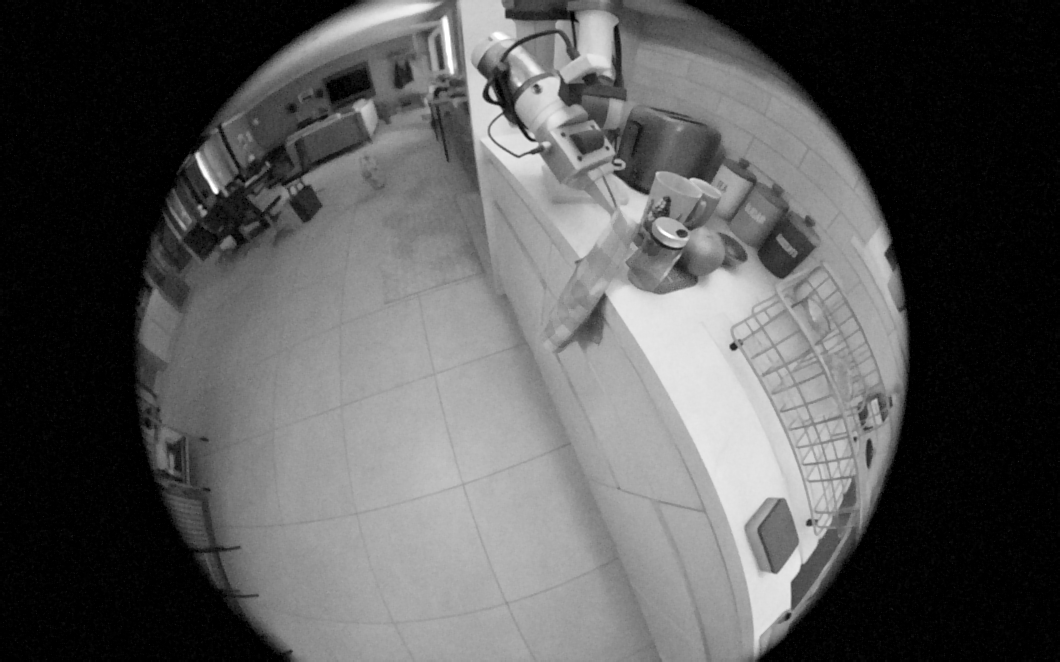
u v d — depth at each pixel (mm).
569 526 923
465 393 1201
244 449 990
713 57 241
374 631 632
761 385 253
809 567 172
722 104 341
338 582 738
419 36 2915
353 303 1479
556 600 769
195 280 1945
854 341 262
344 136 2853
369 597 727
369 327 1387
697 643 259
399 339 1346
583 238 401
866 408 201
